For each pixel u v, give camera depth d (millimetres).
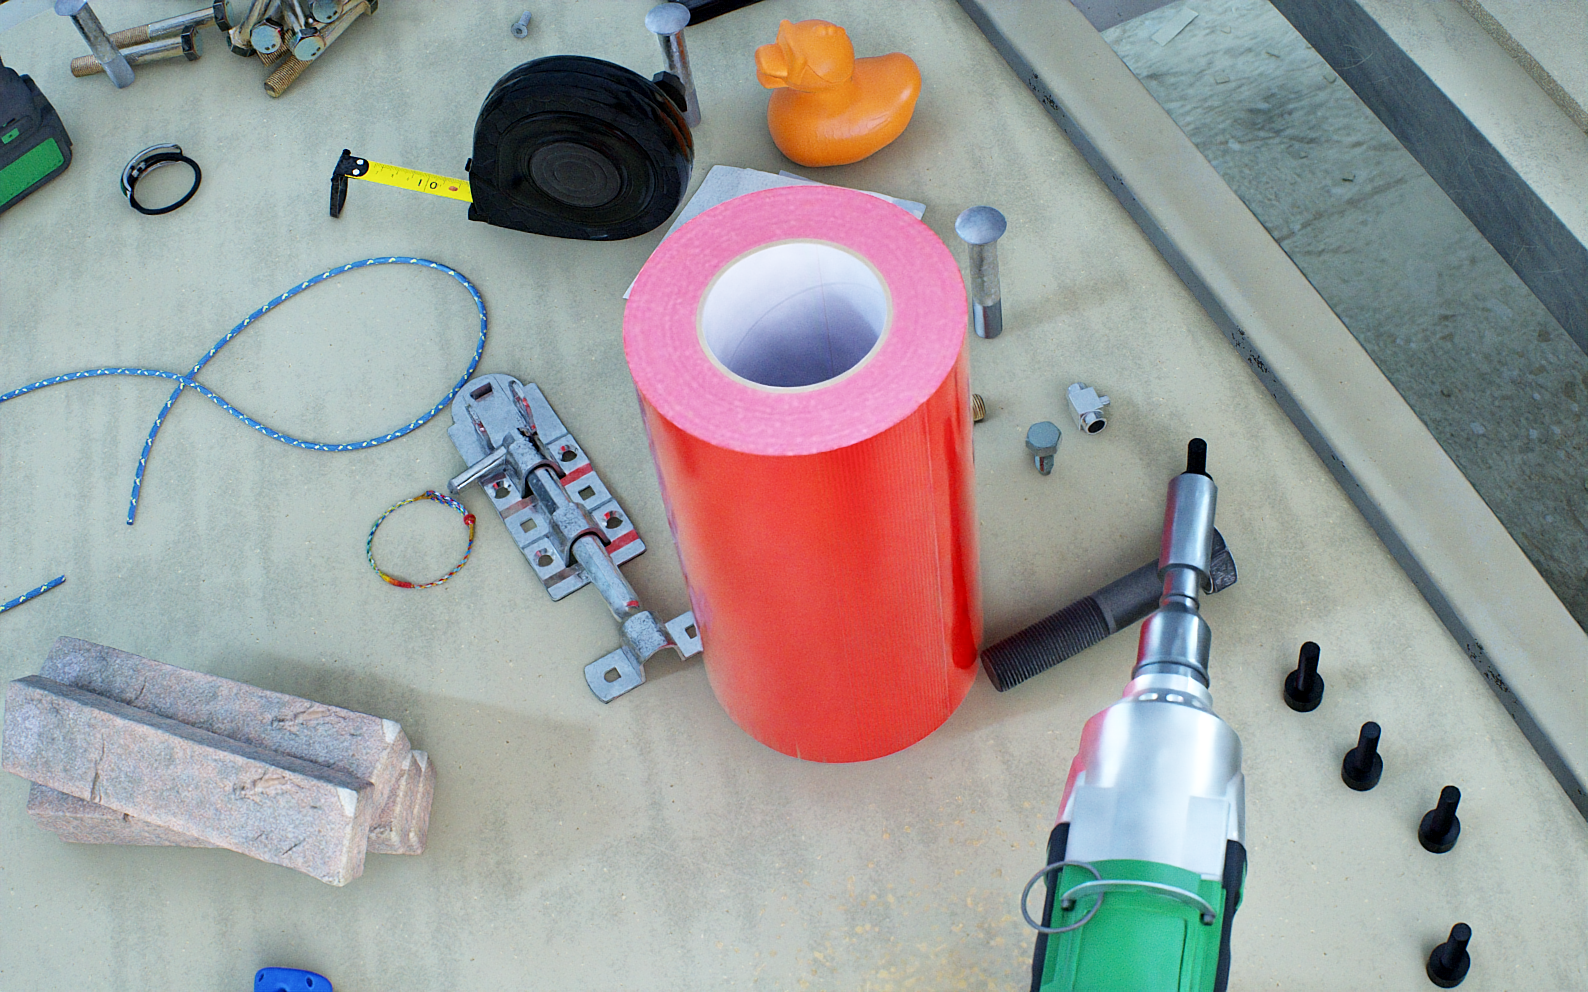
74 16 1379
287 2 1410
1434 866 1018
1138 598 1096
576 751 1109
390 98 1404
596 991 1031
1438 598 1226
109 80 1454
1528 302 2330
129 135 1417
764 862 1062
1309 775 1055
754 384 899
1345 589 1114
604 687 1127
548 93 1207
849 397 891
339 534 1205
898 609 987
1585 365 2272
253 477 1235
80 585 1204
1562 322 1310
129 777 1042
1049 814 1060
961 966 1019
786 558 939
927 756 1086
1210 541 882
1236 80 2567
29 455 1265
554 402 1241
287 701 1069
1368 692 1077
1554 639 1190
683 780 1093
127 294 1331
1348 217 2426
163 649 1173
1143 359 1213
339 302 1305
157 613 1187
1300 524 1140
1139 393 1200
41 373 1302
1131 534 1148
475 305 1290
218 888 1083
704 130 1352
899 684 1038
